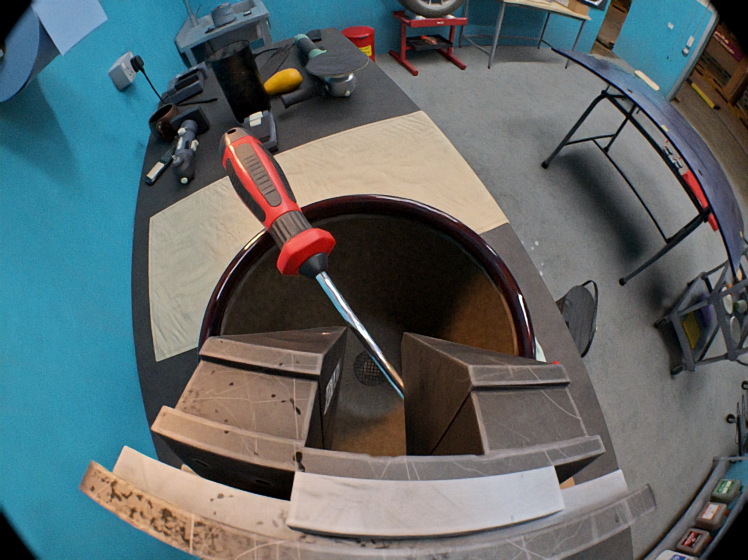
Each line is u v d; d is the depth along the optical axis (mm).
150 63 691
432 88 1995
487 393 50
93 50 334
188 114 549
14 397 126
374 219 258
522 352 177
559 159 1679
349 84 578
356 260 314
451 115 1850
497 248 453
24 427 123
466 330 287
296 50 767
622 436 997
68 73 263
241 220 498
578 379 364
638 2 1592
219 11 958
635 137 1839
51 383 201
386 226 265
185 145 518
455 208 484
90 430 238
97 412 269
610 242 1422
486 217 474
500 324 229
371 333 387
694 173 605
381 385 360
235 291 229
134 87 581
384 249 298
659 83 2321
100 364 319
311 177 525
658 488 795
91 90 364
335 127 579
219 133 610
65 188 305
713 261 1307
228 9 980
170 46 899
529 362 59
